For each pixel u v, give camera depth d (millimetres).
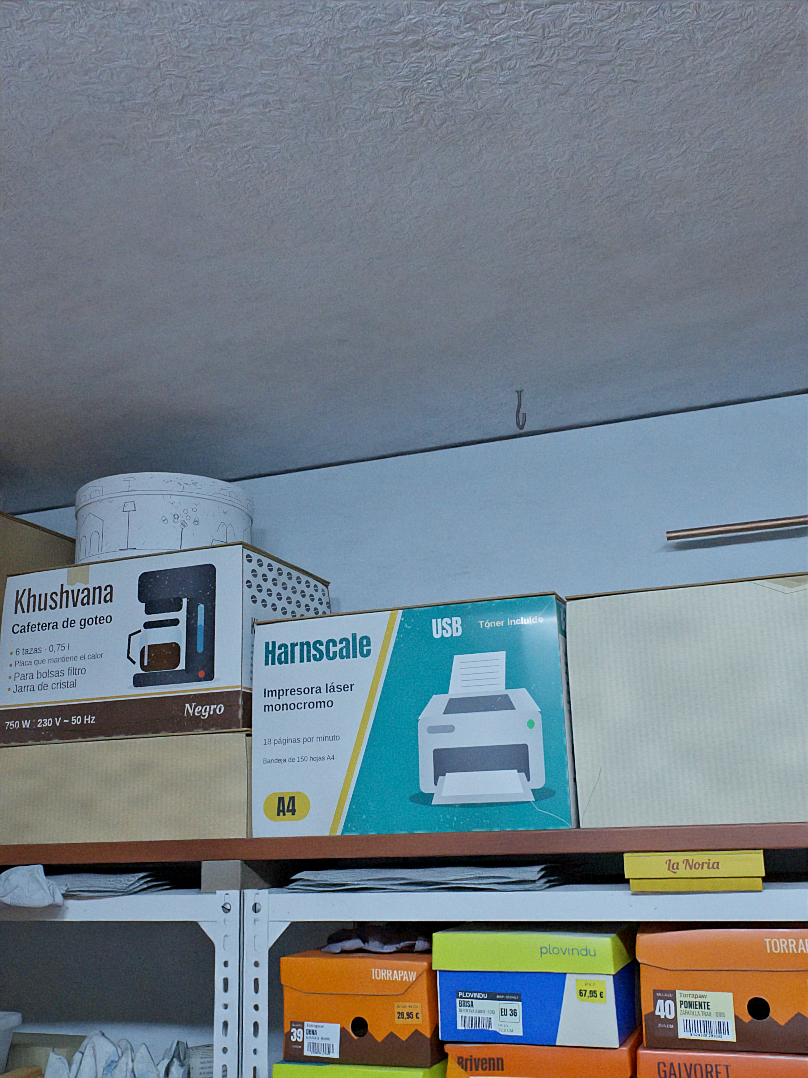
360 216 1147
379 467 1888
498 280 1292
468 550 1790
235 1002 1311
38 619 1607
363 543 1862
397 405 1669
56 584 1611
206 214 1134
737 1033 1132
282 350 1464
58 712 1554
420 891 1292
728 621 1274
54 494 2050
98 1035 1442
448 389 1614
